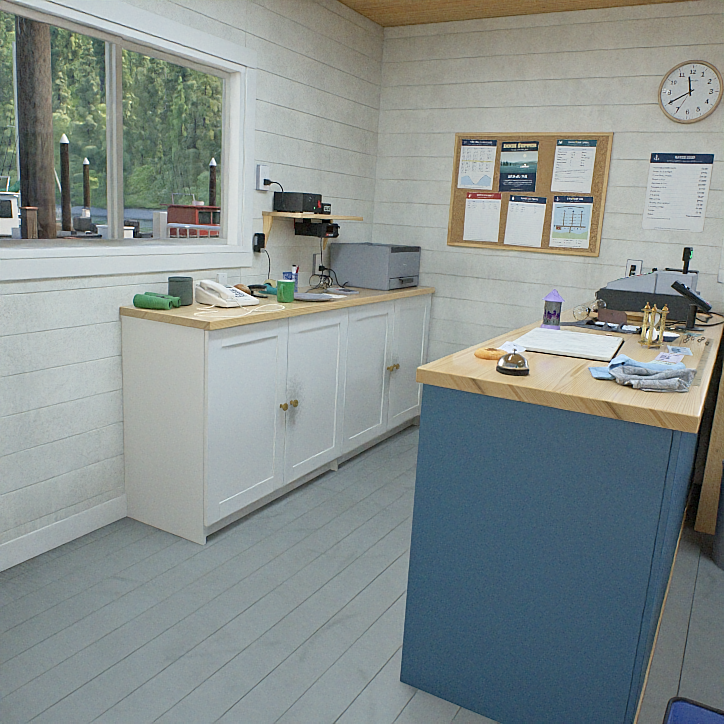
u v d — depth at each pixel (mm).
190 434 2558
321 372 3173
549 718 1691
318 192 3718
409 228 4184
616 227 3582
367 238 4272
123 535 2658
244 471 2764
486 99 3821
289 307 2871
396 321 3772
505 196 3840
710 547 2838
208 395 2488
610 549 1548
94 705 1740
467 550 1734
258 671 1914
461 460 1704
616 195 3557
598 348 2055
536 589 1655
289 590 2342
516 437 1621
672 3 3286
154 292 2786
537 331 2320
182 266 2886
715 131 3282
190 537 2648
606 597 1570
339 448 3420
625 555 1533
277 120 3312
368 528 2847
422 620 1837
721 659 2079
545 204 3734
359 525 2870
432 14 3749
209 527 2701
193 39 2740
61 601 2189
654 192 3456
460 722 1760
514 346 2029
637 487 1497
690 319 2687
